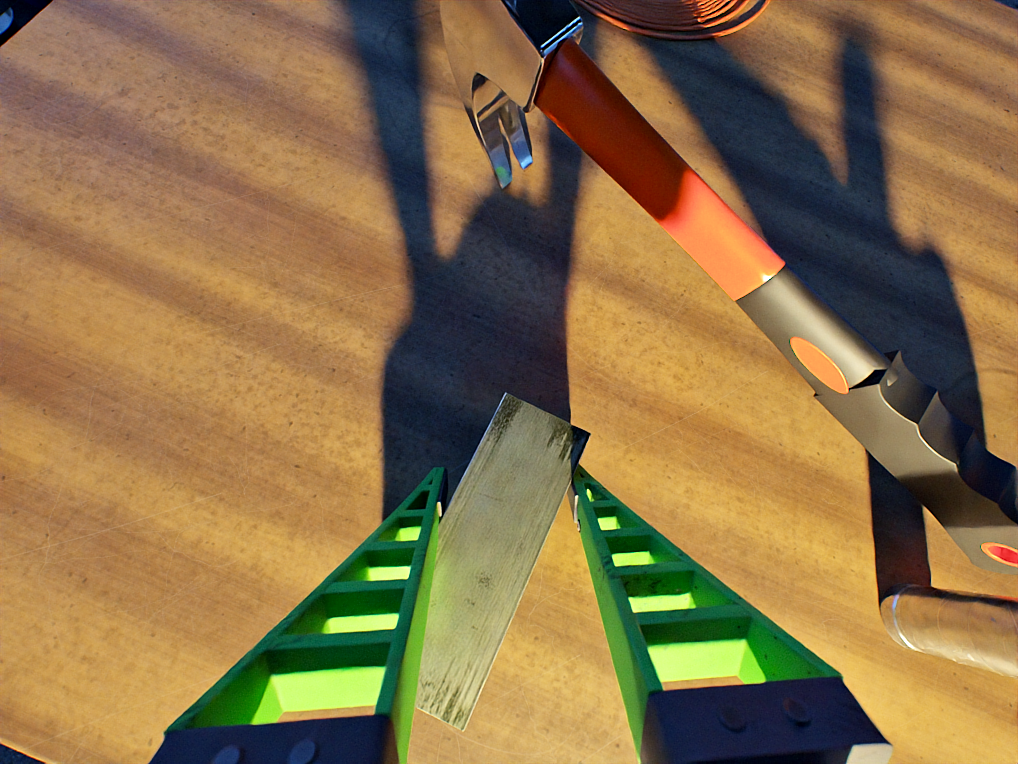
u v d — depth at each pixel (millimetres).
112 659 158
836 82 281
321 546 175
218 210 211
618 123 163
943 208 261
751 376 217
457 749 162
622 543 130
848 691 84
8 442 174
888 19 304
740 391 214
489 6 155
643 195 175
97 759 150
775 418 212
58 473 172
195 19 241
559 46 159
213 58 235
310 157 224
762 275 169
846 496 205
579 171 240
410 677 98
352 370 196
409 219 220
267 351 195
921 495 192
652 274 227
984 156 277
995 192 269
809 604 189
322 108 233
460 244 220
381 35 251
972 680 188
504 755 163
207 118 224
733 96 268
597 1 276
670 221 176
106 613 162
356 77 241
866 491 206
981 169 273
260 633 165
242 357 193
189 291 198
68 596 162
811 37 290
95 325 190
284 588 170
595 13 273
